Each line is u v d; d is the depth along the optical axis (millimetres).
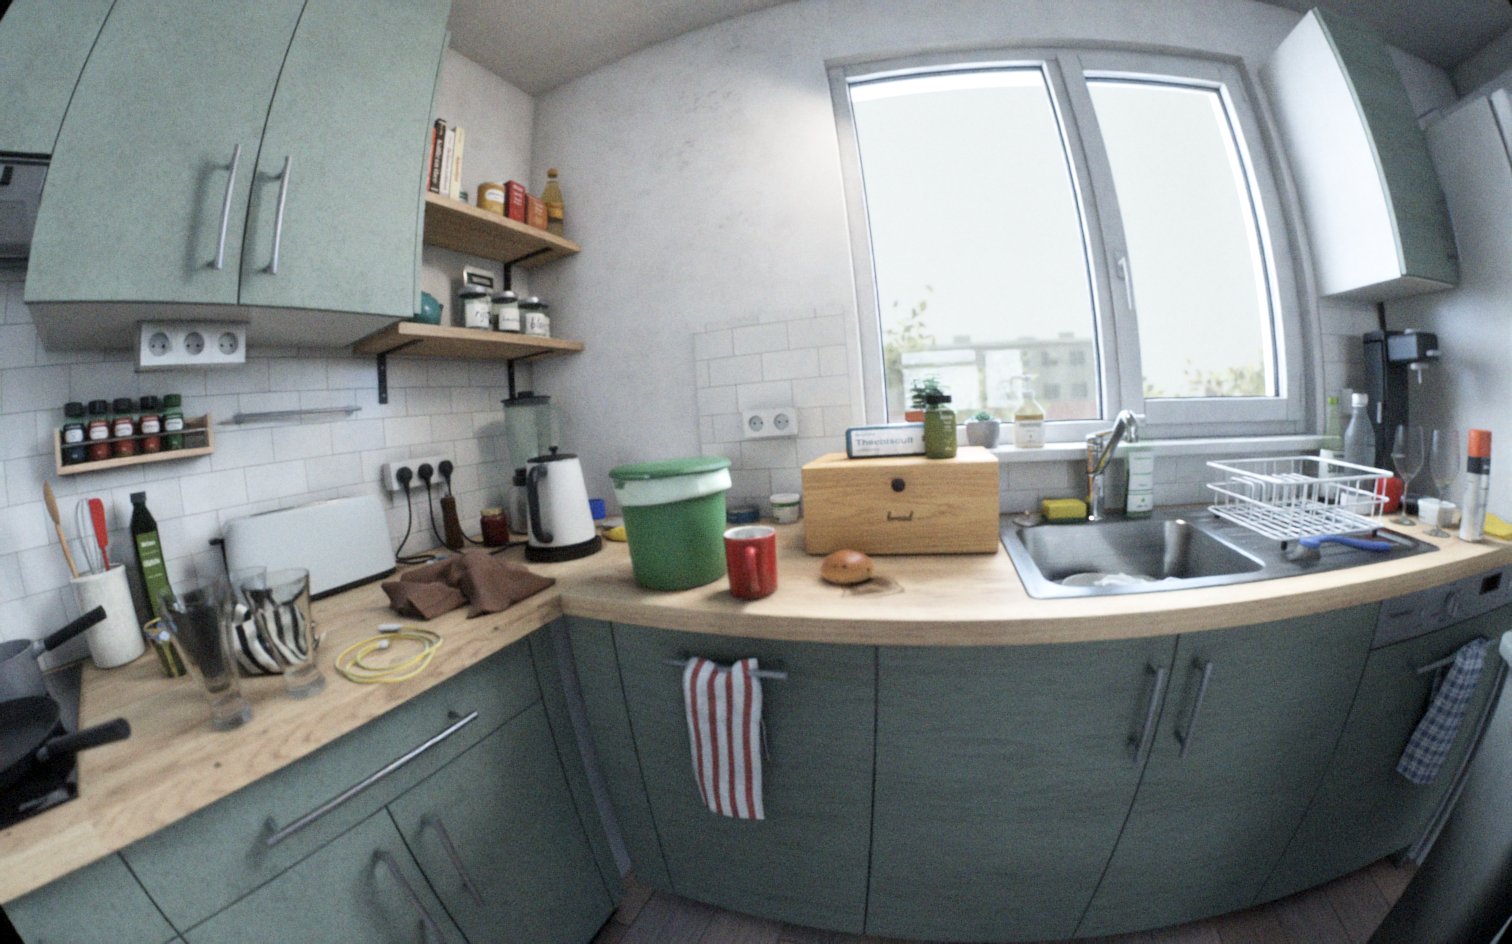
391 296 721
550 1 956
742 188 1230
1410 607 338
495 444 1371
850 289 1177
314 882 303
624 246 1365
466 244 1169
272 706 355
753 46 1157
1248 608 444
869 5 1031
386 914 373
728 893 832
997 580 696
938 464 836
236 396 639
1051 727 590
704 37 1198
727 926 869
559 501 999
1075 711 576
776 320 1237
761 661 726
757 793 703
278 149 452
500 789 636
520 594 753
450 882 490
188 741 243
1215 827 490
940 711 643
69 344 267
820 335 1206
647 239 1338
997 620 567
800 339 1223
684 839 842
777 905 795
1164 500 967
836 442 1226
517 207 1191
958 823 651
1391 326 600
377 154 638
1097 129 920
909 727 661
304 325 660
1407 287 462
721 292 1286
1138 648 539
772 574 740
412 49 640
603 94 1332
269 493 713
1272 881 428
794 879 770
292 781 332
